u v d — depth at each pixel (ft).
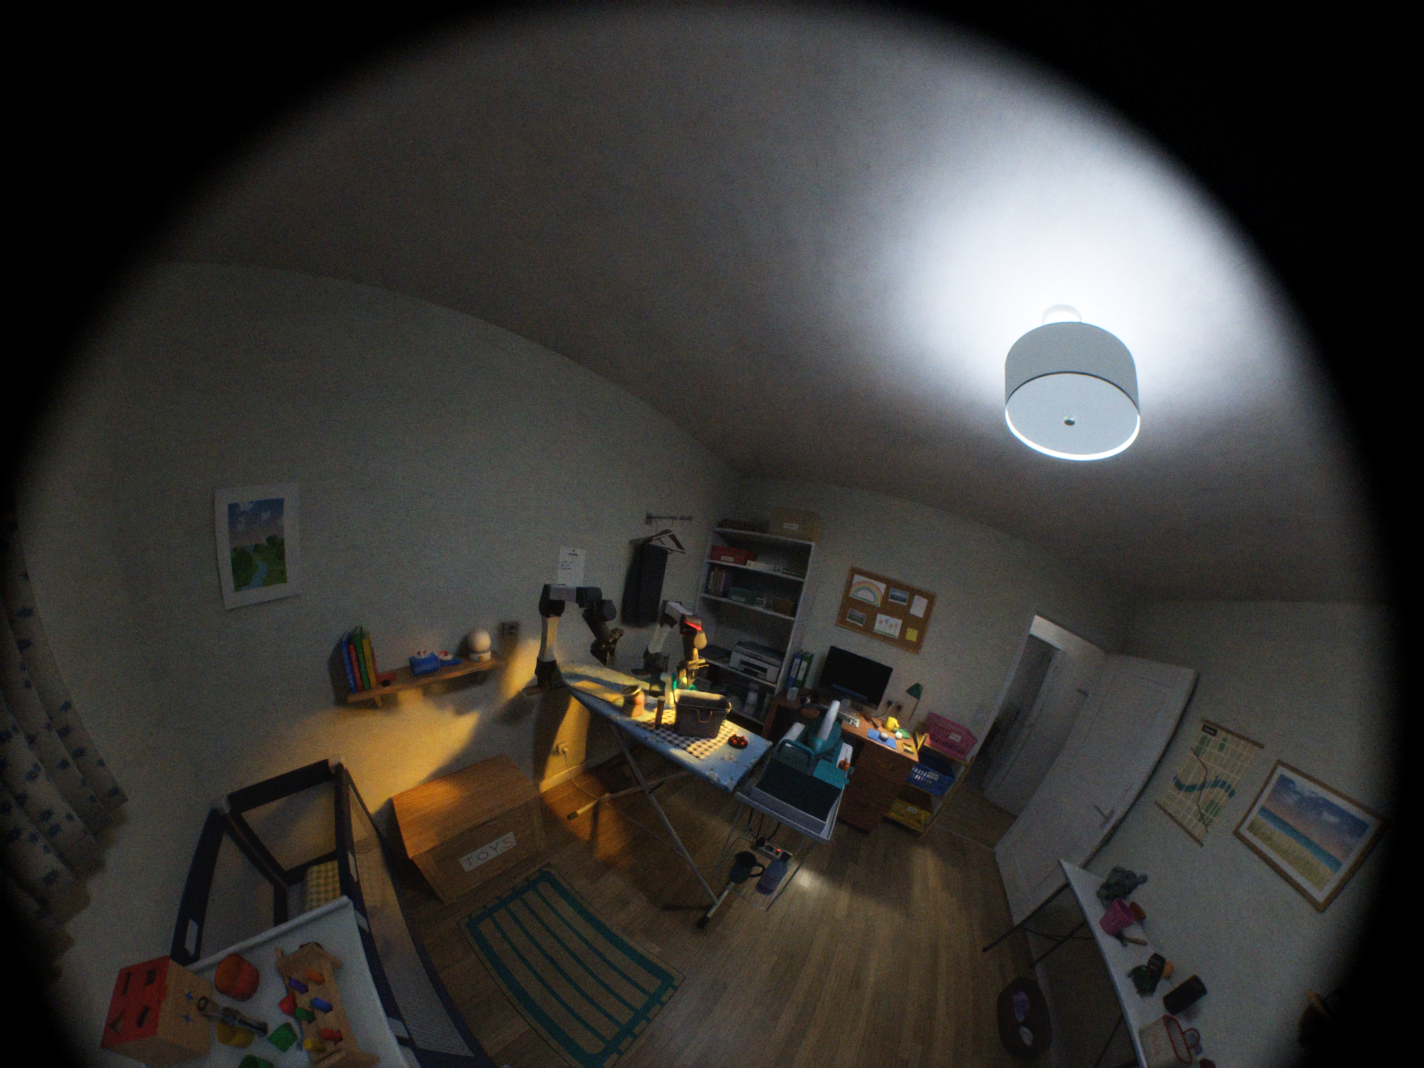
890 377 1.904
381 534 2.006
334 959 0.594
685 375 3.023
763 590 8.169
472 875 3.311
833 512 6.446
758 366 2.542
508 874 3.887
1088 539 2.008
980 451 2.276
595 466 4.014
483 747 4.350
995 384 1.101
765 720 8.002
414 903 2.716
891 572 6.053
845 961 3.292
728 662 8.490
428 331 1.033
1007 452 1.915
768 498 7.324
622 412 3.787
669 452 5.079
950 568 5.110
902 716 6.720
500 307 1.254
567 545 4.355
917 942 3.415
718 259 0.926
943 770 6.210
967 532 4.572
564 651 5.213
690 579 7.574
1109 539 1.552
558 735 5.804
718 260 0.937
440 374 1.509
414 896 2.810
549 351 2.271
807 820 2.493
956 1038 1.600
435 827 2.873
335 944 0.702
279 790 1.393
